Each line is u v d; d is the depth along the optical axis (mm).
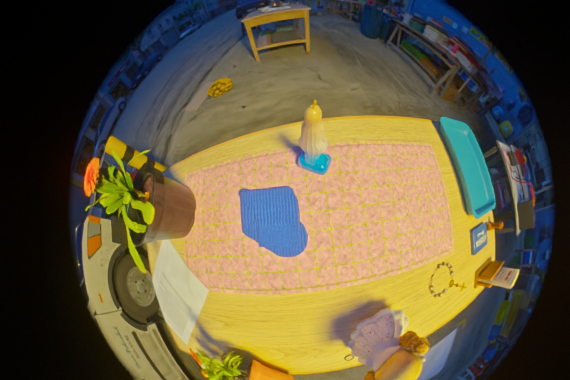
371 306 254
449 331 777
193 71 1481
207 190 295
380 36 1477
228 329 247
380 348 154
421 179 290
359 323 228
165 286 259
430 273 259
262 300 261
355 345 203
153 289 770
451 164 301
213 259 270
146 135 1260
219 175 299
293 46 1410
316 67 1276
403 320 188
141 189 193
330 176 293
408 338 134
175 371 379
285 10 624
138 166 531
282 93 1199
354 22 1796
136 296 516
